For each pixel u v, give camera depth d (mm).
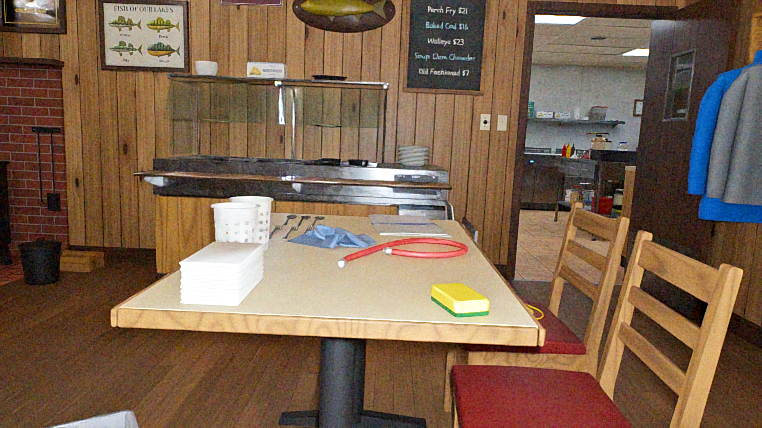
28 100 4001
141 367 2375
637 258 1354
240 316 912
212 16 3923
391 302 1015
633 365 2627
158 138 4059
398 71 3958
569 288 3987
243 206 1318
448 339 911
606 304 1647
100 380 2238
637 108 8933
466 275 1242
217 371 2369
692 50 3433
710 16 3265
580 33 6210
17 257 4179
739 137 2330
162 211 3354
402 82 3970
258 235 1383
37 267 3483
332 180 3145
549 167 8392
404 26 3911
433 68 3937
